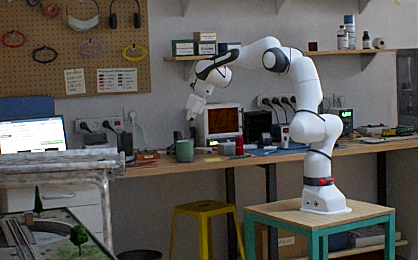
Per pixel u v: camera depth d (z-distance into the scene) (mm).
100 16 3648
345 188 4262
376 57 4275
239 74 3965
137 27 3650
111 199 3759
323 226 2703
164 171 3174
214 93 3921
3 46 3485
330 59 4163
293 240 3802
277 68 2969
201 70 3244
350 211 2885
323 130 2903
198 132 3765
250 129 3799
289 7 4045
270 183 3408
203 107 3487
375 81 4284
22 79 3531
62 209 1946
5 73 3499
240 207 4026
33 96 3546
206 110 3674
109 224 2372
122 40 3699
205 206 3562
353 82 4229
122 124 3707
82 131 3636
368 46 4063
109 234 2373
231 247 3923
